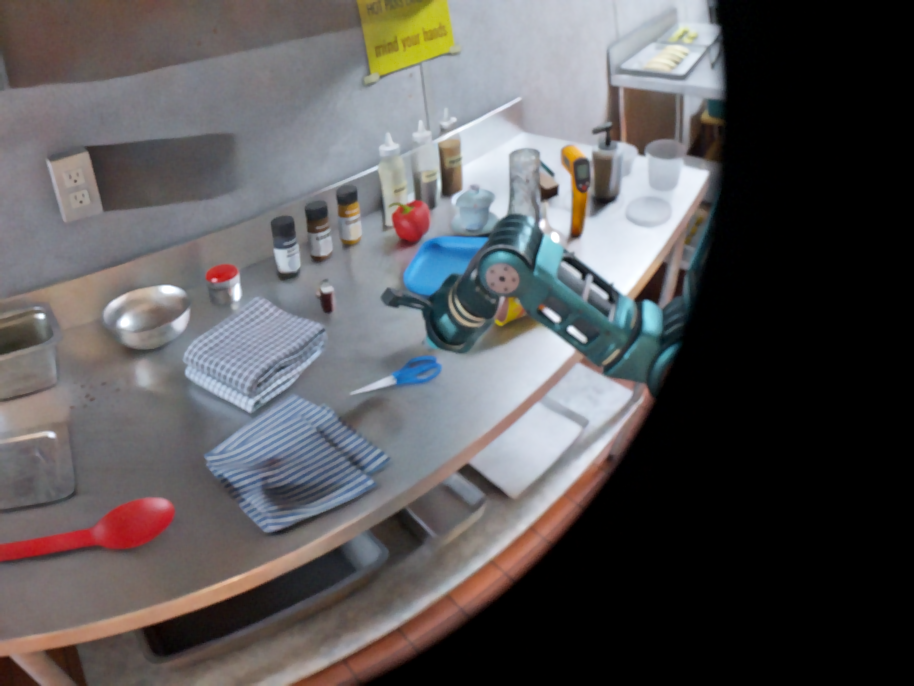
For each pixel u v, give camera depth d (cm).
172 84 108.6
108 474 65.2
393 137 120.3
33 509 60.6
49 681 45.7
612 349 31.8
